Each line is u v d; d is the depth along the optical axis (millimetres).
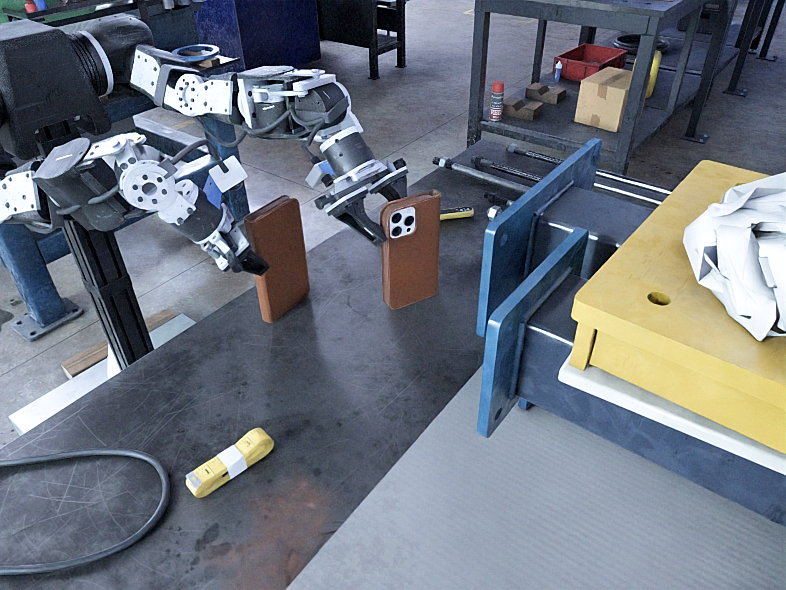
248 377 776
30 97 860
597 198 653
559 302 510
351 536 592
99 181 670
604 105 3079
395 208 777
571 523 598
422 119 3853
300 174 3262
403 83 4420
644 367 398
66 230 1058
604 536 586
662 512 605
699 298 395
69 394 1345
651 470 645
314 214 2912
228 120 840
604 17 2600
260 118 829
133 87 950
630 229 601
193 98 868
